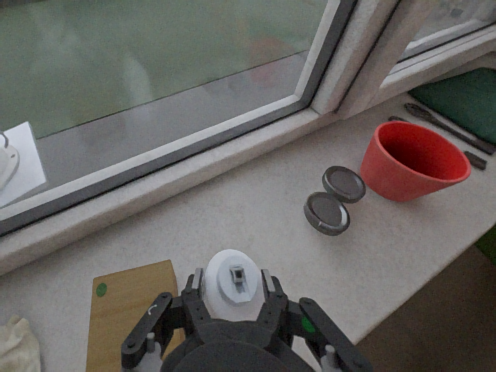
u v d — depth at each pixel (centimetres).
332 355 12.3
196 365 9.7
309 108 46.9
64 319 28.8
